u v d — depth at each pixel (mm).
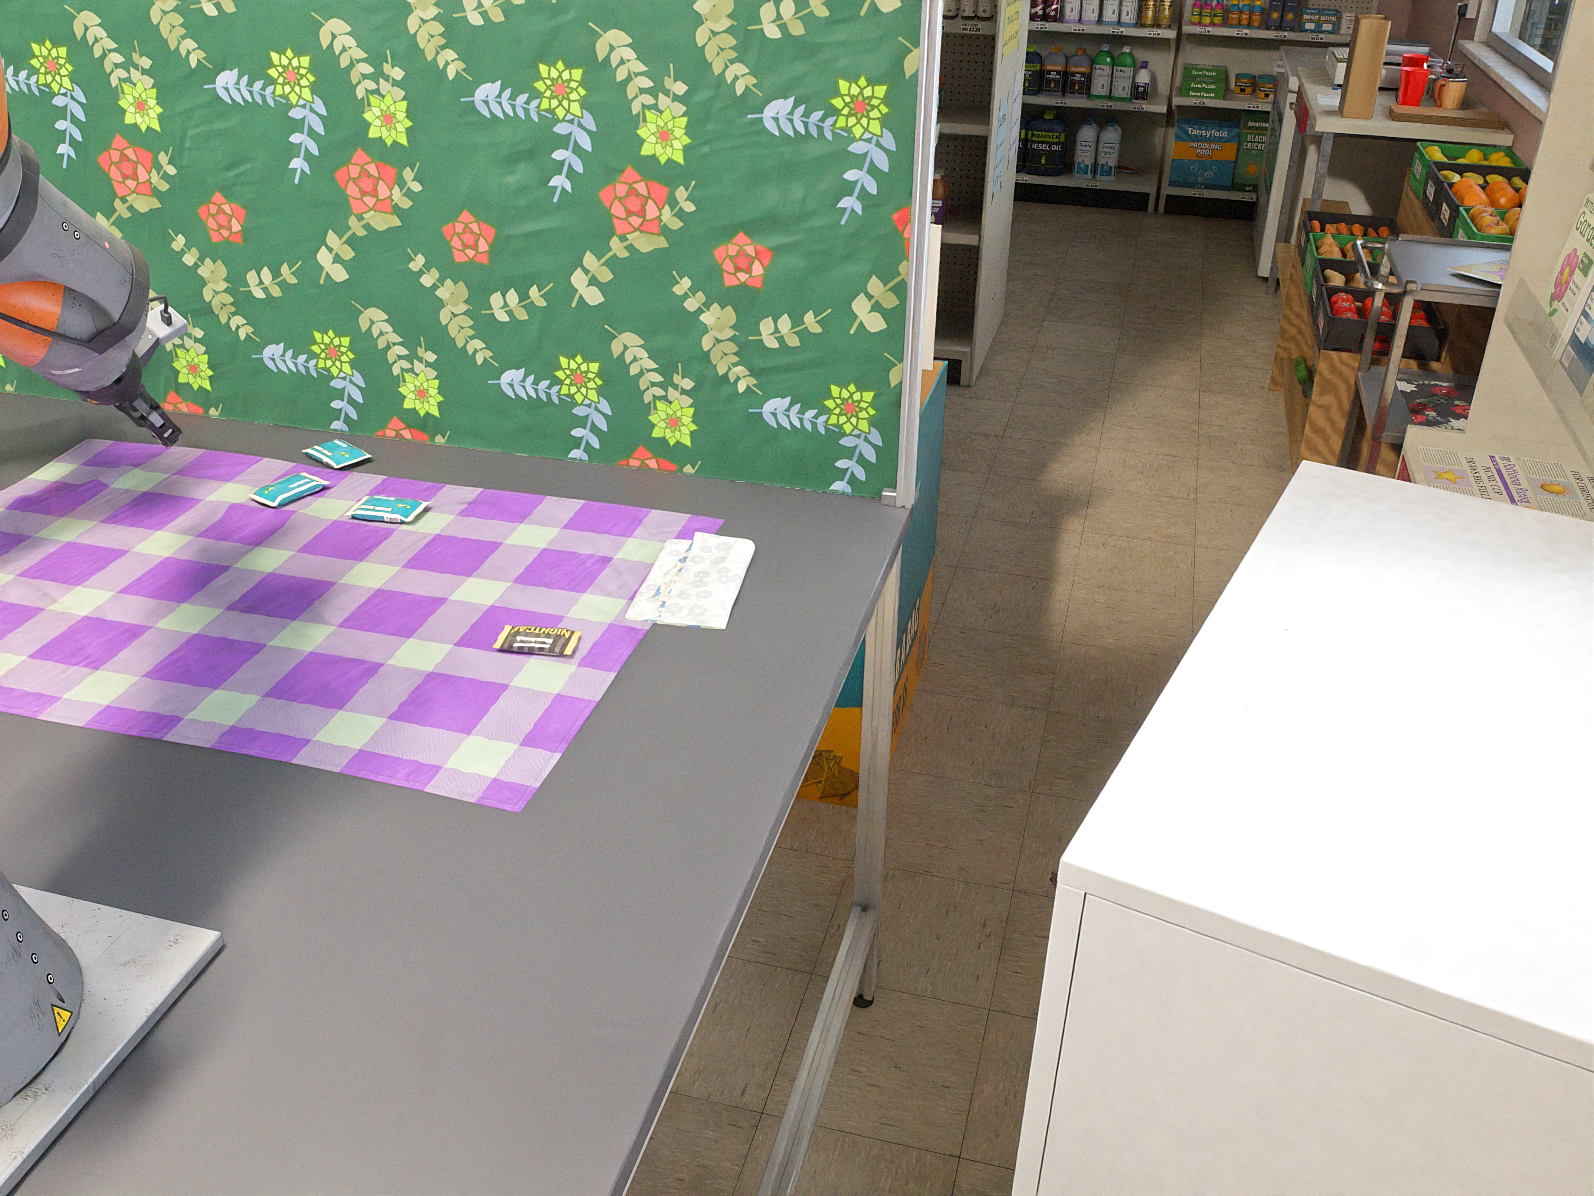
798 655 1500
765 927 2406
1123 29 6529
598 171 1727
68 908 1115
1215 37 6734
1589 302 2517
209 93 1812
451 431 1970
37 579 1623
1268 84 6511
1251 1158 1197
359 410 1993
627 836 1231
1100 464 4153
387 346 1929
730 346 1796
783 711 1406
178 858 1194
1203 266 6037
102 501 1809
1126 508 3890
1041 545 3685
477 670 1463
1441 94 4451
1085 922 1177
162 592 1599
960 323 4858
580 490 1857
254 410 2042
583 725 1379
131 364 1444
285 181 1846
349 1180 913
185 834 1222
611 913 1144
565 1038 1025
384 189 1814
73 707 1391
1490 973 1045
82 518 1765
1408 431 2985
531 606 1583
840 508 1818
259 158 1839
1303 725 1335
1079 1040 1240
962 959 2344
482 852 1209
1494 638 1483
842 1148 2004
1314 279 3859
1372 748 1302
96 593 1595
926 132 1584
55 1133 933
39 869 1177
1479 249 3186
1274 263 5629
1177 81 6864
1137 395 4658
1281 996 1107
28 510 1782
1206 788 1246
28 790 1273
